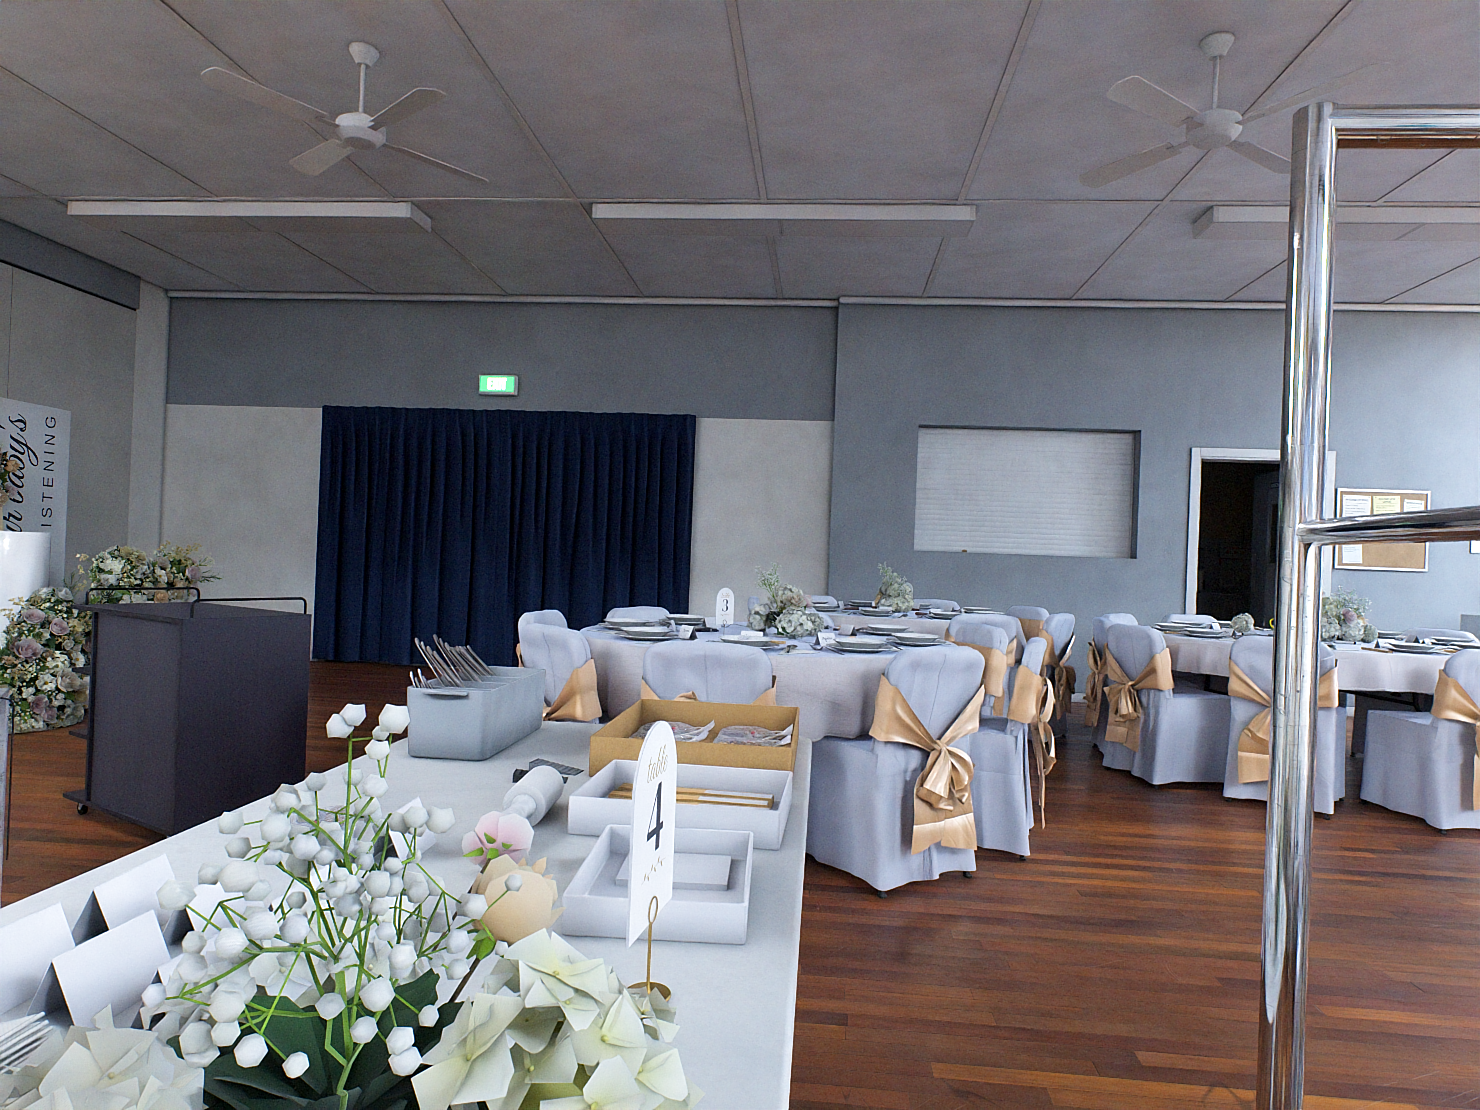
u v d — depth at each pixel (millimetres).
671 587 7692
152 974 658
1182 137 4588
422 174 5415
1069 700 5728
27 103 4711
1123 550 7530
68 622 5062
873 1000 2211
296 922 245
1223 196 5279
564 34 3889
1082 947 2572
